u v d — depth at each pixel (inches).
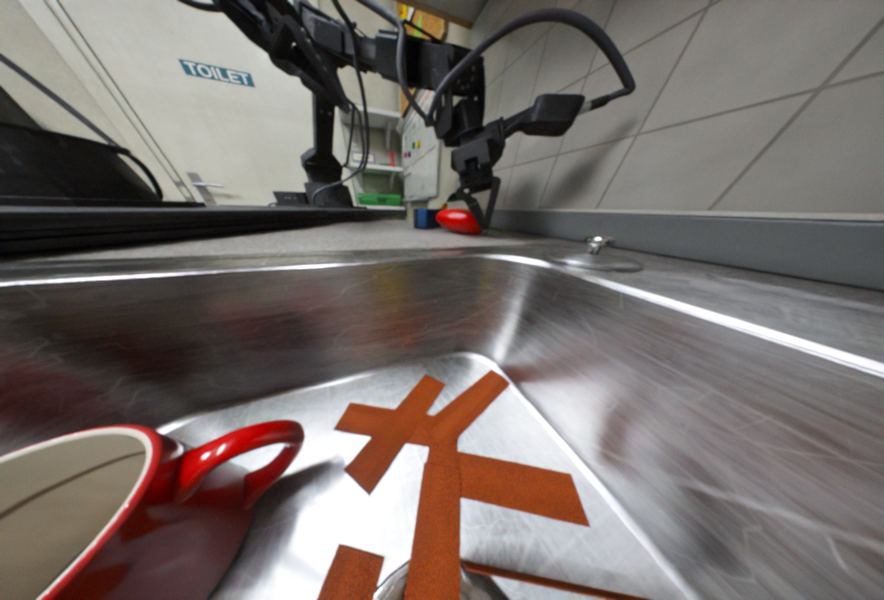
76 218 5.73
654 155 7.66
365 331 6.73
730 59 5.85
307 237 9.14
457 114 8.44
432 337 8.09
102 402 4.79
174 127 33.80
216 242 7.36
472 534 4.05
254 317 5.21
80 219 5.79
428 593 3.35
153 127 33.12
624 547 3.96
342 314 6.06
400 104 37.34
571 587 3.21
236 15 7.14
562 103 7.18
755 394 2.77
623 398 4.27
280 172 41.72
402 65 7.49
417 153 33.90
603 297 4.44
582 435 5.21
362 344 7.02
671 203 7.47
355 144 42.59
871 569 2.20
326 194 21.08
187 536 2.84
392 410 6.44
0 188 6.52
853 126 4.59
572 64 9.71
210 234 8.73
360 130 16.64
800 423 2.50
